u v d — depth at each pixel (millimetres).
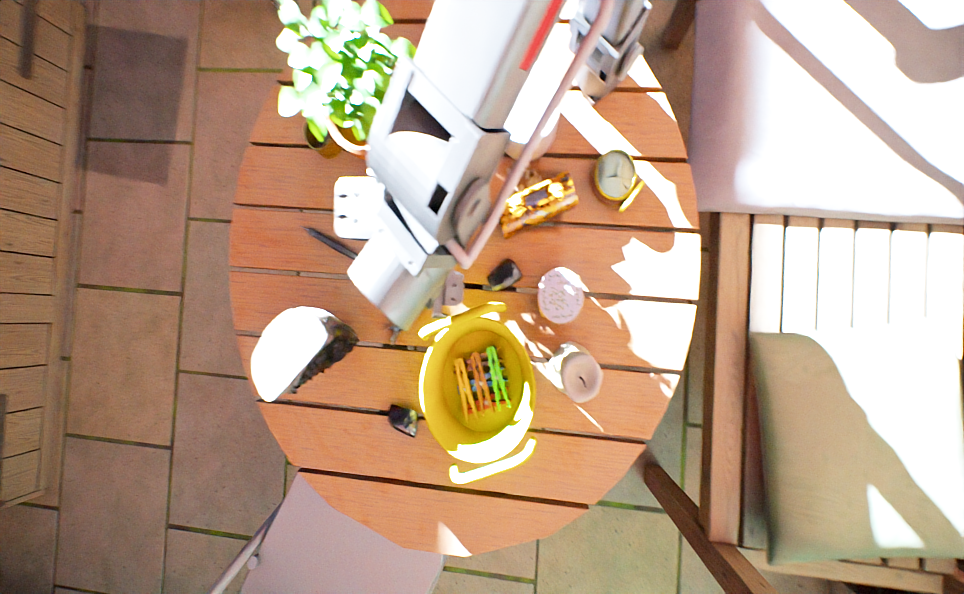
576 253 548
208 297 1387
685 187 535
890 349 693
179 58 1426
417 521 561
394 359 571
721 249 801
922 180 749
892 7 775
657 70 1247
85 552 1410
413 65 211
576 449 541
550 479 543
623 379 537
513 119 500
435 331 462
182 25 1428
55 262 1411
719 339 797
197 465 1374
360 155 489
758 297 791
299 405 586
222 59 1408
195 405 1381
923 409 672
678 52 1241
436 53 208
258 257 598
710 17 830
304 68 407
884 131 771
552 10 204
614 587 1217
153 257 1414
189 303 1394
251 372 594
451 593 1269
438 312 416
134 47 1446
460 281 439
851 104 779
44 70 1351
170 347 1397
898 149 767
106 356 1423
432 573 822
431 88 209
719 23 815
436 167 222
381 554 834
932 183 746
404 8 584
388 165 232
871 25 778
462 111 210
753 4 797
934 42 766
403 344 571
